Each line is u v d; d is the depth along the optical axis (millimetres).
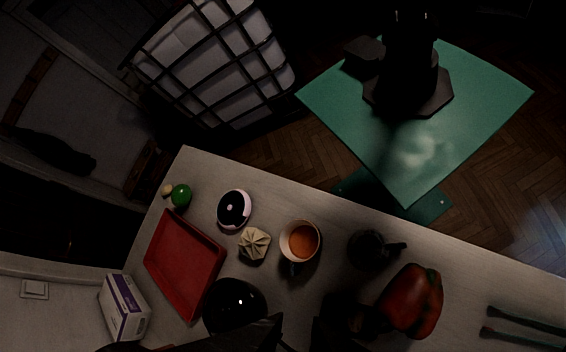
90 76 1272
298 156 1499
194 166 549
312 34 2114
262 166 1628
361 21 1820
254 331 55
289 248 298
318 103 476
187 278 403
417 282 175
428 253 228
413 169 315
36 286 334
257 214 384
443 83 329
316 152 1438
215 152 2011
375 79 413
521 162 743
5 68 701
